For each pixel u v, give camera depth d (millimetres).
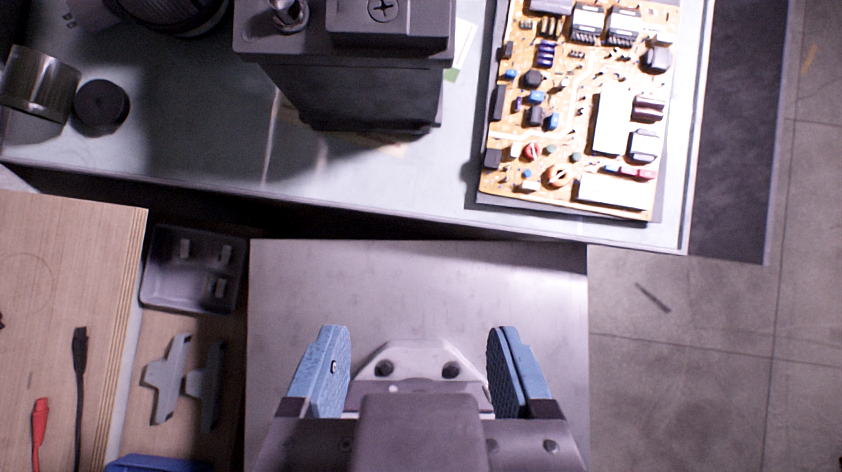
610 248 1238
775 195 1242
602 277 1233
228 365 728
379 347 524
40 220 380
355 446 76
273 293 527
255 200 803
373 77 320
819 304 1229
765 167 1248
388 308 526
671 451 1208
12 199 381
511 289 527
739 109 1257
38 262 378
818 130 1255
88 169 454
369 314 526
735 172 1246
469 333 524
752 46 1267
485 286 527
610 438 1210
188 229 706
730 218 1239
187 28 409
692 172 452
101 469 385
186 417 724
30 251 379
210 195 804
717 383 1218
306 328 525
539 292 527
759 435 1210
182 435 723
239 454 1043
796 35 1269
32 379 373
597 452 1208
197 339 731
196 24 409
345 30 255
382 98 363
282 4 254
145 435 723
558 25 434
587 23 429
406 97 359
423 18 257
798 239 1238
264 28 276
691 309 1229
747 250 1236
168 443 722
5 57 447
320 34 275
